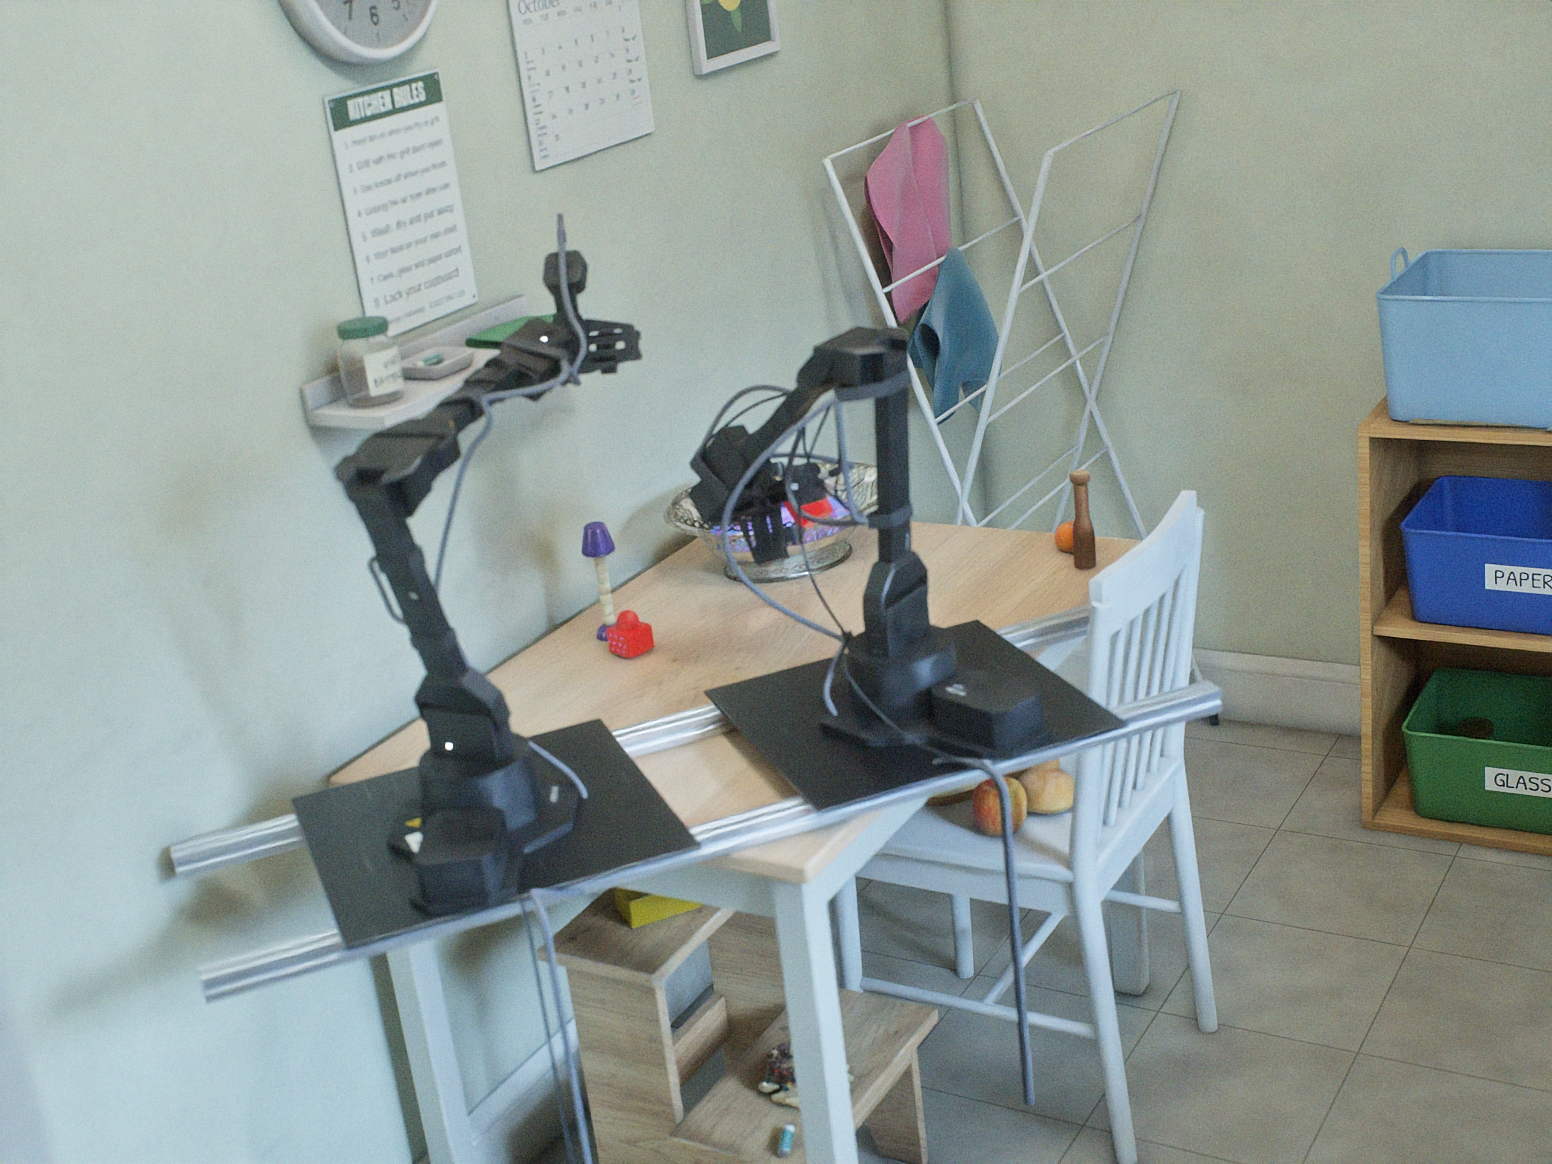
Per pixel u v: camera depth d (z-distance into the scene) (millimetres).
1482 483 3503
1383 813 3535
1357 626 3798
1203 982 2988
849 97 3477
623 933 2545
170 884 2291
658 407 3056
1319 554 3784
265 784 2408
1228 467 3813
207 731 2319
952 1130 2869
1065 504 3967
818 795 2187
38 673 2107
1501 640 3290
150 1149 2301
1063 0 3643
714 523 2435
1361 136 3463
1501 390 3151
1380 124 3440
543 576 2845
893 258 3477
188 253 2232
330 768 2503
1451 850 3427
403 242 2524
